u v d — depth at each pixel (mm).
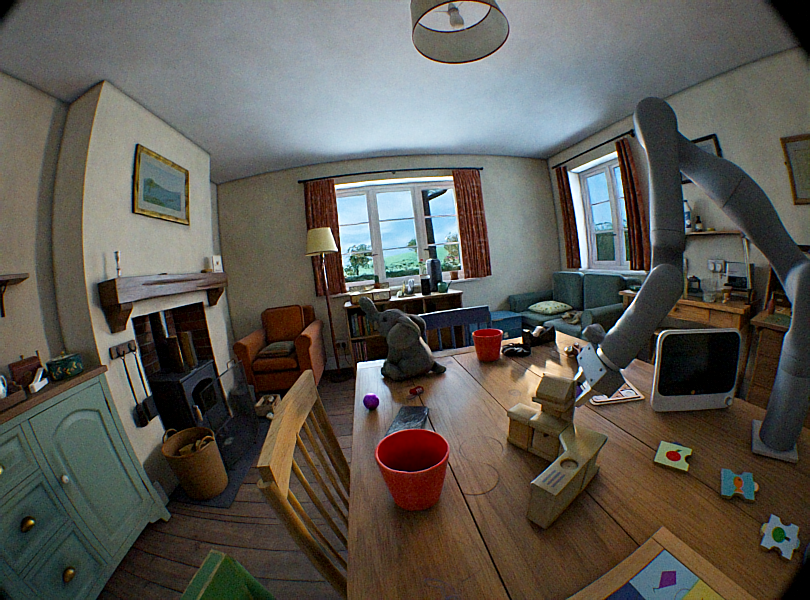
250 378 2289
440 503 353
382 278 3294
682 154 290
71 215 731
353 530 314
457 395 704
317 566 315
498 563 229
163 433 1195
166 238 1472
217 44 829
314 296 3059
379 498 378
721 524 114
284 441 399
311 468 494
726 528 103
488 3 538
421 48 835
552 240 3260
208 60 918
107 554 421
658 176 306
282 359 2314
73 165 688
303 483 426
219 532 889
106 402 762
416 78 1496
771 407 158
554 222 3231
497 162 3052
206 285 1780
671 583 93
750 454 166
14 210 432
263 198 2844
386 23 958
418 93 1689
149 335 1567
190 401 1434
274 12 747
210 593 117
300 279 3017
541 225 3218
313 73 1310
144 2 357
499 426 531
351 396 2410
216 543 819
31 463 289
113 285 888
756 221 177
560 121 2021
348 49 1140
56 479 372
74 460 494
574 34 877
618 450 357
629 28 657
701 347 350
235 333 3015
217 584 130
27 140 391
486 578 212
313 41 1022
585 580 164
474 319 1266
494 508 322
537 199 3166
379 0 788
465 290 3226
